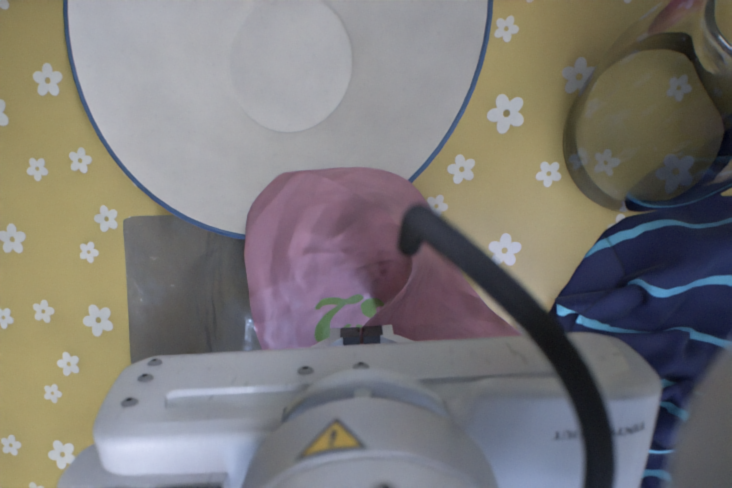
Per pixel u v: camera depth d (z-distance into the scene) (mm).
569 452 174
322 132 420
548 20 406
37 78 453
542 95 416
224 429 181
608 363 194
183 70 407
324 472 121
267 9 416
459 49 351
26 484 529
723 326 415
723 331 415
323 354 227
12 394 511
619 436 171
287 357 228
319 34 416
